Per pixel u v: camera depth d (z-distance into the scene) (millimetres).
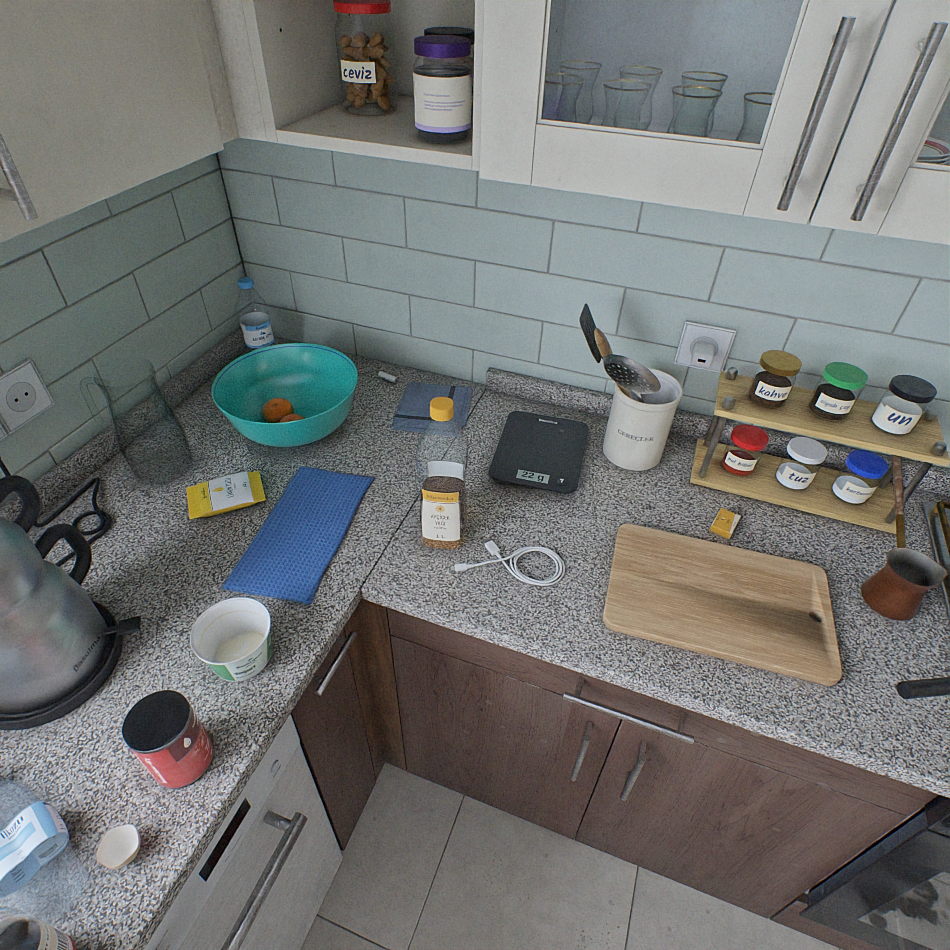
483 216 1174
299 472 1184
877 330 1054
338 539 1059
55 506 1112
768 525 1112
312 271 1396
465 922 1412
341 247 1329
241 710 838
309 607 963
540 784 1311
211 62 837
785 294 1070
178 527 1080
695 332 1160
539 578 1014
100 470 1184
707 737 976
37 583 762
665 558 1030
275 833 1006
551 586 1002
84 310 1096
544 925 1410
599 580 1013
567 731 1124
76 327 1090
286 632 929
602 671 897
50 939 586
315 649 909
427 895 1450
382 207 1236
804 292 1057
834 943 1291
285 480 1173
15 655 752
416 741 1402
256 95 868
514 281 1236
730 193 708
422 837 1538
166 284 1255
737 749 968
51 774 773
